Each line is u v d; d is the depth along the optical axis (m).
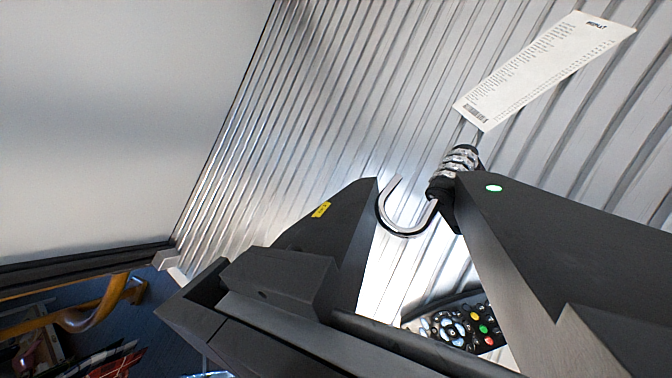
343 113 0.371
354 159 0.360
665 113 0.236
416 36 0.341
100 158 0.346
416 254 0.285
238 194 0.441
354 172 0.343
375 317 0.293
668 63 0.234
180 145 0.436
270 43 0.480
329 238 0.063
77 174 0.335
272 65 0.469
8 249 0.320
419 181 0.300
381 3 0.379
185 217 0.494
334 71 0.395
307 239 0.066
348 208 0.079
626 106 0.243
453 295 0.254
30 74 0.275
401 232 0.083
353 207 0.079
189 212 0.494
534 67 0.271
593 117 0.244
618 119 0.242
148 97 0.364
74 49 0.291
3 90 0.268
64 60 0.288
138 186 0.404
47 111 0.293
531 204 0.057
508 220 0.053
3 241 0.314
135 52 0.333
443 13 0.330
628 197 0.224
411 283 0.283
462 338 0.230
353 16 0.405
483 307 0.230
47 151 0.305
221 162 0.483
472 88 0.295
